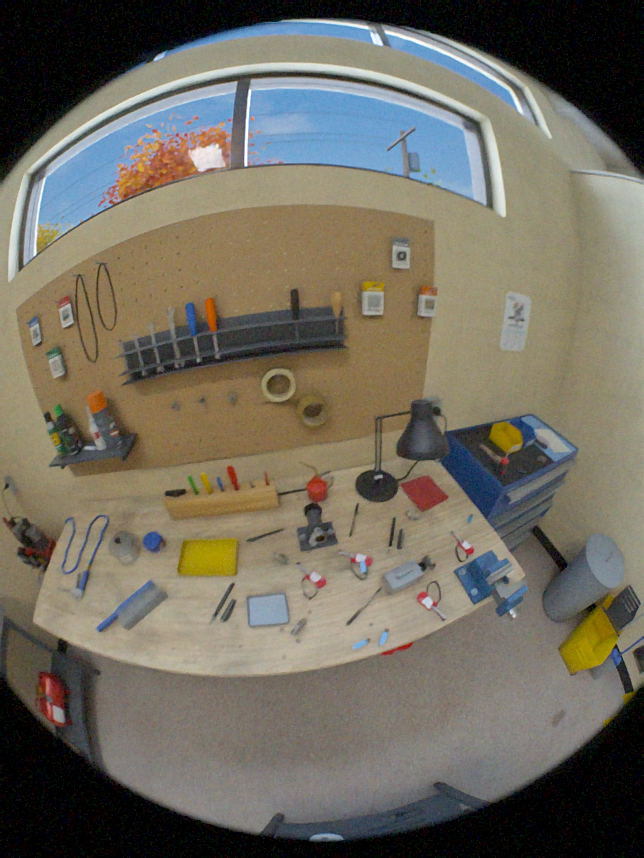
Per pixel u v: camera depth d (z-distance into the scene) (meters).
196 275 0.557
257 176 0.450
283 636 0.486
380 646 0.454
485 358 0.939
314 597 0.585
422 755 0.389
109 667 0.643
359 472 1.017
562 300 0.851
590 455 0.990
